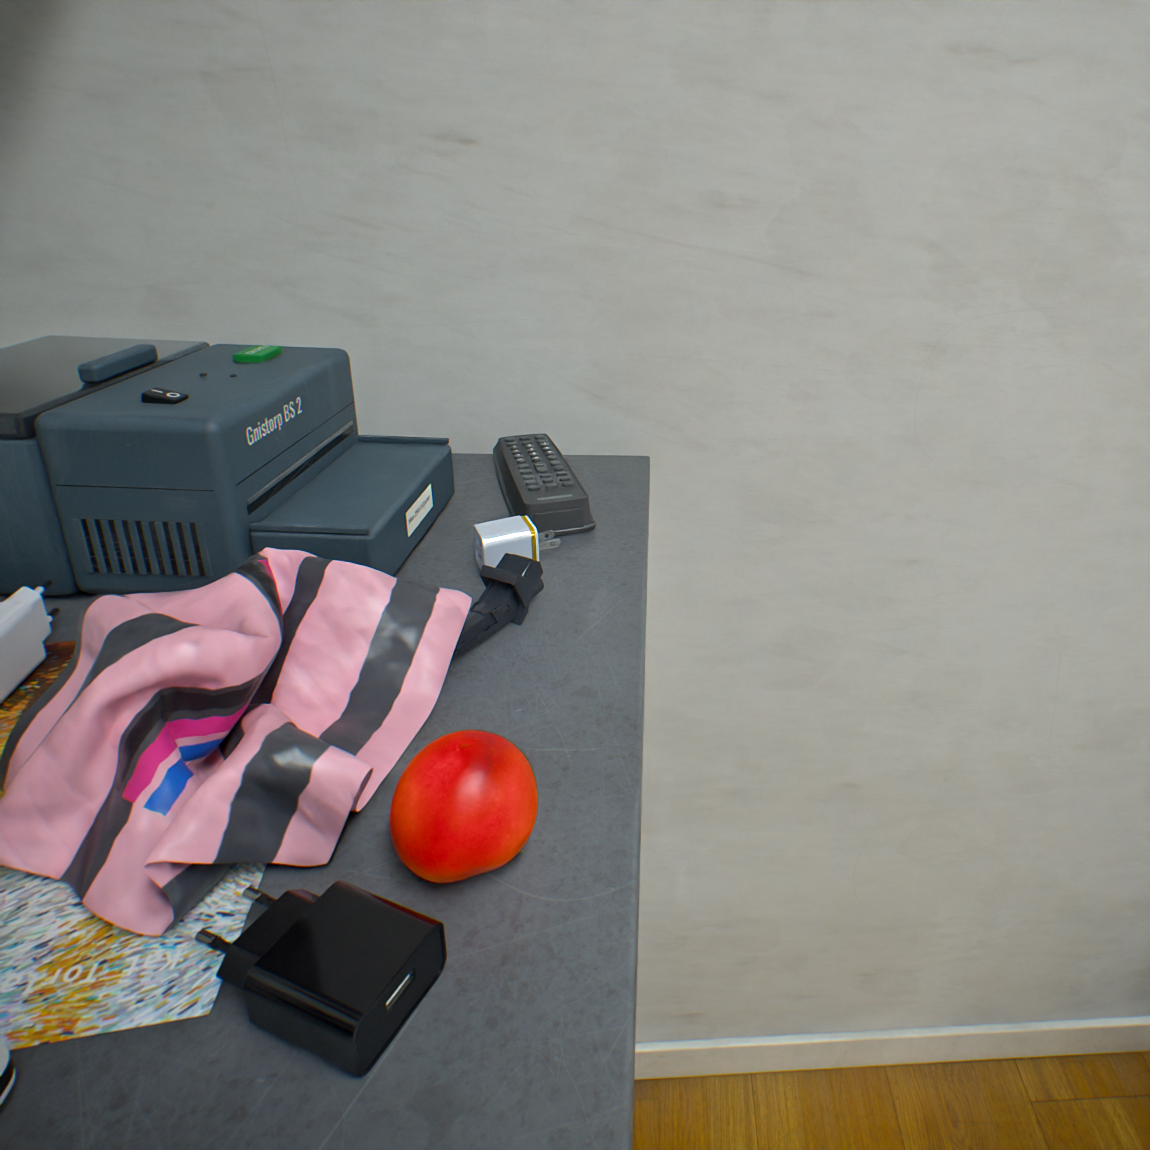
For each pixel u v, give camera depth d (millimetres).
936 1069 1110
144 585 486
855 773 943
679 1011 1058
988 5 672
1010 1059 1127
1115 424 814
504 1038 265
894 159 709
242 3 629
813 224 722
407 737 391
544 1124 243
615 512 644
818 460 802
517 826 314
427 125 669
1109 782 980
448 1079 253
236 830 304
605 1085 254
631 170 694
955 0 669
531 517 590
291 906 286
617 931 303
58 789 312
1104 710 941
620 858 334
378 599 430
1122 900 1053
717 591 844
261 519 502
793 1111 1054
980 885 1022
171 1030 264
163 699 340
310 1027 250
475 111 669
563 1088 252
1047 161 720
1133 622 901
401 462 595
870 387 780
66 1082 249
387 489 550
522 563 499
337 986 254
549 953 294
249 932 276
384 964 262
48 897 306
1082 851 1016
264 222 685
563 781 373
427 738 395
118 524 470
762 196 711
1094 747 959
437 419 756
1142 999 1124
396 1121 242
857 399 783
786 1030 1087
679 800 936
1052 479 830
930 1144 1027
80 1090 247
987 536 847
